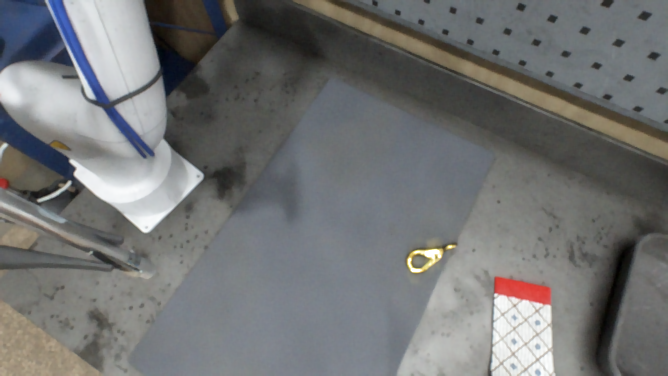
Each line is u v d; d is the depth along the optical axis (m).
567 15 0.428
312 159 0.648
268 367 0.520
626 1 0.387
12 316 1.399
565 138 0.592
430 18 0.526
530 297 0.555
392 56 0.639
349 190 0.625
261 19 0.745
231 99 0.702
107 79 0.316
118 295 0.562
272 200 0.618
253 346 0.530
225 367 0.520
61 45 0.560
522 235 0.597
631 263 0.532
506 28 0.479
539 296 0.556
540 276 0.572
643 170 0.567
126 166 0.506
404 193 0.622
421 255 0.571
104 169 0.489
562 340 0.536
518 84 0.593
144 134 0.375
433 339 0.537
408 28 0.613
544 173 0.640
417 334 0.539
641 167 0.564
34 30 0.572
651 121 0.484
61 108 0.363
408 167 0.642
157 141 0.402
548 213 0.612
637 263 0.530
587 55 0.455
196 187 0.631
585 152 0.595
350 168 0.641
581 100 0.558
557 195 0.624
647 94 0.457
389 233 0.595
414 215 0.607
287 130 0.675
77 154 0.449
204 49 1.054
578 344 0.534
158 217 0.604
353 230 0.597
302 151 0.654
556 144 0.613
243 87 0.713
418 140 0.663
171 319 0.545
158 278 0.571
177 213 0.613
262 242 0.590
